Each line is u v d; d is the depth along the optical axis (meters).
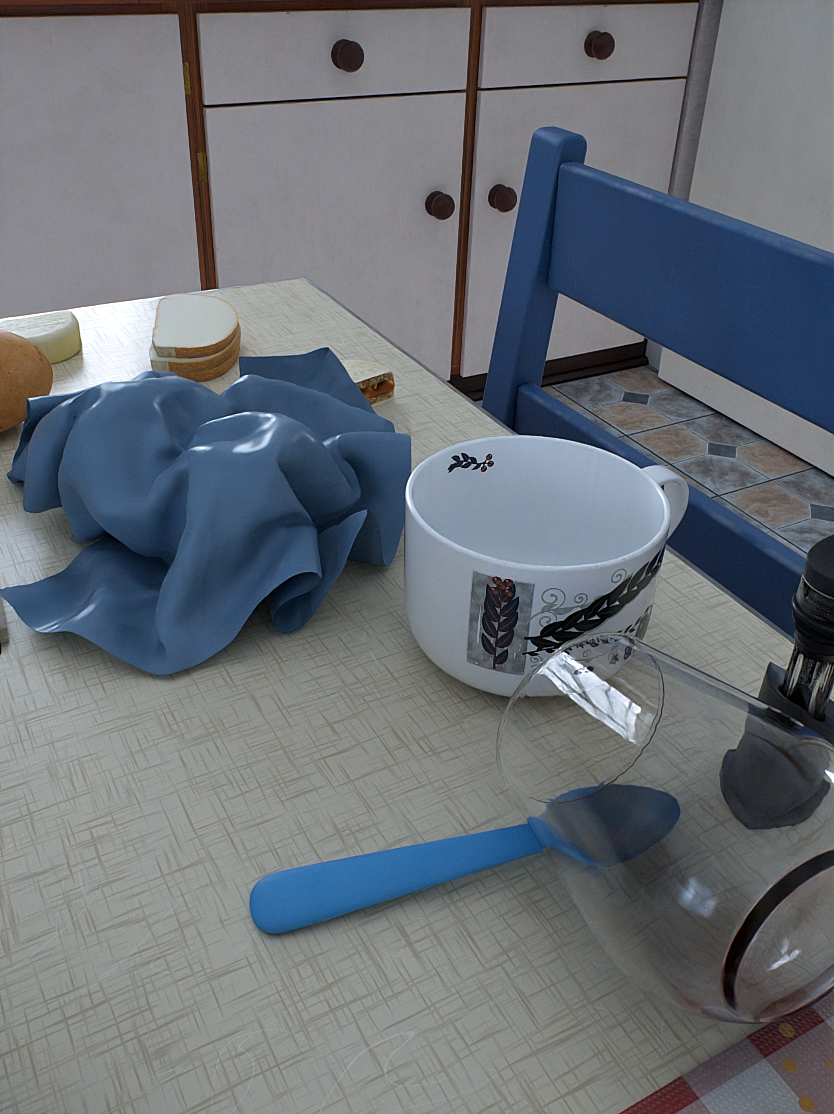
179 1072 0.292
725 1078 0.294
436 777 0.391
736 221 0.565
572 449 0.463
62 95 1.645
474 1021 0.308
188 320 0.715
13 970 0.317
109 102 1.684
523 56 2.006
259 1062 0.295
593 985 0.320
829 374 0.528
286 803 0.378
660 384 2.558
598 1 2.047
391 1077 0.293
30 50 1.592
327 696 0.428
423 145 1.996
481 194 2.114
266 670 0.441
